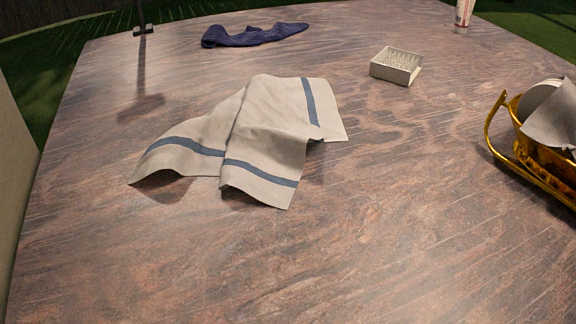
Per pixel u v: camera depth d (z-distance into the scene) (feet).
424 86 2.035
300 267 1.058
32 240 1.082
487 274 1.013
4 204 1.502
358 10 3.380
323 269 1.053
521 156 1.456
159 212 1.225
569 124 1.232
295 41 2.590
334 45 2.532
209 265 1.056
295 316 0.927
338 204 1.271
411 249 1.107
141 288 0.975
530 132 1.265
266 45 2.521
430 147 1.548
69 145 1.549
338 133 1.617
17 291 0.910
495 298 0.942
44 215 1.183
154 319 0.898
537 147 1.280
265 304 0.956
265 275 1.034
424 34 2.851
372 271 1.044
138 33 2.835
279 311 0.939
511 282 0.982
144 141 1.571
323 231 1.172
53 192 1.286
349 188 1.337
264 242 1.133
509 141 1.600
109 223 1.172
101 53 2.544
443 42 2.714
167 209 1.238
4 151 1.616
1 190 1.502
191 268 1.044
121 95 1.943
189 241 1.127
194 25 2.984
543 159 1.288
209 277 1.021
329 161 1.464
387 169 1.425
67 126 1.687
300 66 2.216
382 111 1.787
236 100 1.714
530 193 1.304
